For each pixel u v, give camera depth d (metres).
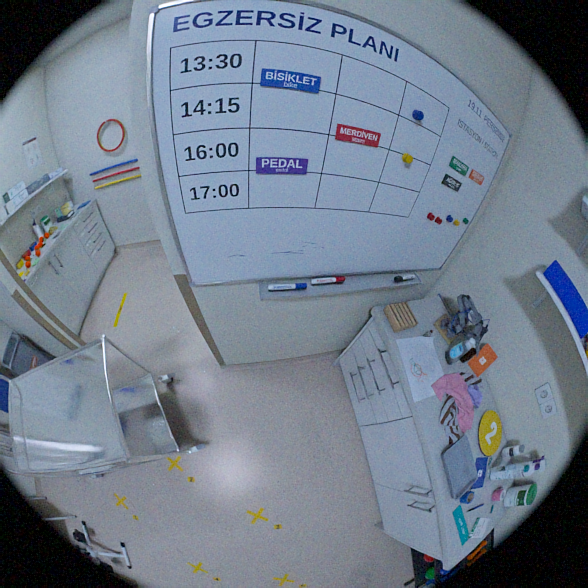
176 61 0.171
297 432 1.089
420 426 0.496
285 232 0.550
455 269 0.834
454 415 0.471
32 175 0.622
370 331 0.937
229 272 0.627
